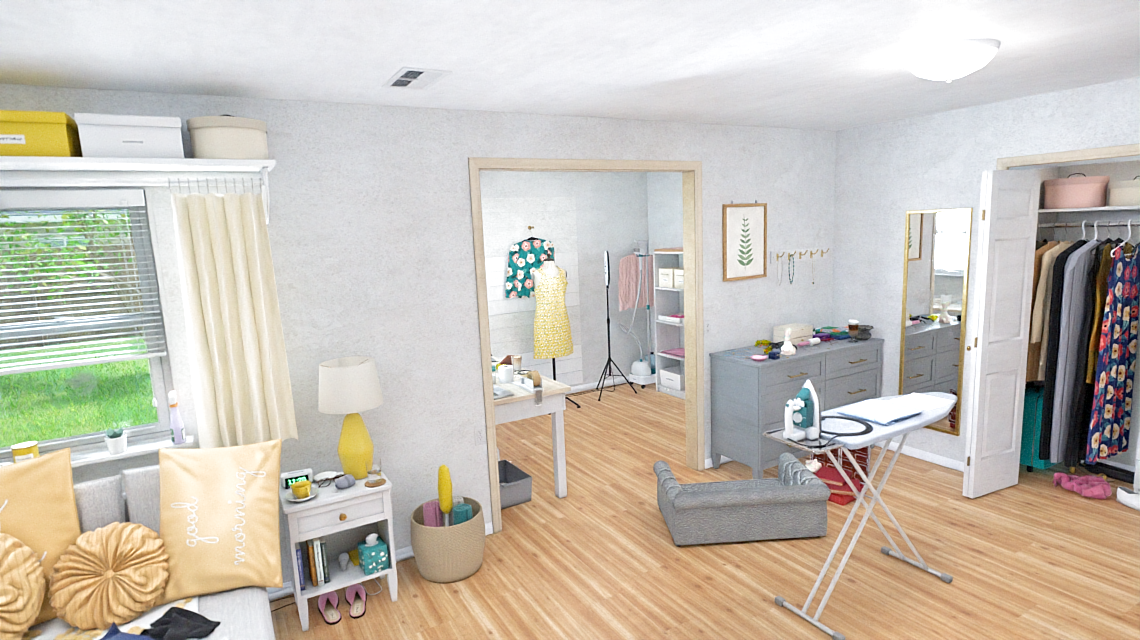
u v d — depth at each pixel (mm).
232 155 2563
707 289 4357
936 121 4177
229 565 2391
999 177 3581
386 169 3175
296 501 2786
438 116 3276
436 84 2746
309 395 3113
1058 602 2839
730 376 4276
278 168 2928
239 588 2446
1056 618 2730
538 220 6311
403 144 3203
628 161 3887
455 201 3375
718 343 4469
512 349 6331
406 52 2241
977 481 3860
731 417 4314
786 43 2342
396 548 3434
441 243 3363
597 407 6193
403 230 3253
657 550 3443
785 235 4686
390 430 3341
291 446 3099
